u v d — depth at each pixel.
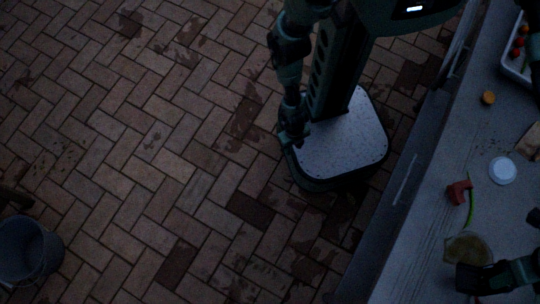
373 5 0.730
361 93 1.739
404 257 0.859
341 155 1.628
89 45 2.141
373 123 1.684
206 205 1.807
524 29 1.072
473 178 0.929
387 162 1.890
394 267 0.850
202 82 2.050
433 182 0.925
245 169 1.874
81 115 1.976
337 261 1.714
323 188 1.679
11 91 2.030
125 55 2.117
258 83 2.052
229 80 2.056
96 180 1.845
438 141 0.966
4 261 1.546
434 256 0.859
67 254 1.710
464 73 1.045
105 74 2.068
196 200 1.815
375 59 2.112
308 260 1.717
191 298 1.650
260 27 2.186
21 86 2.041
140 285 1.667
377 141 1.652
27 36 2.171
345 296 1.199
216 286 1.670
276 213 1.796
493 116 0.993
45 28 2.191
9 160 1.878
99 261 1.702
